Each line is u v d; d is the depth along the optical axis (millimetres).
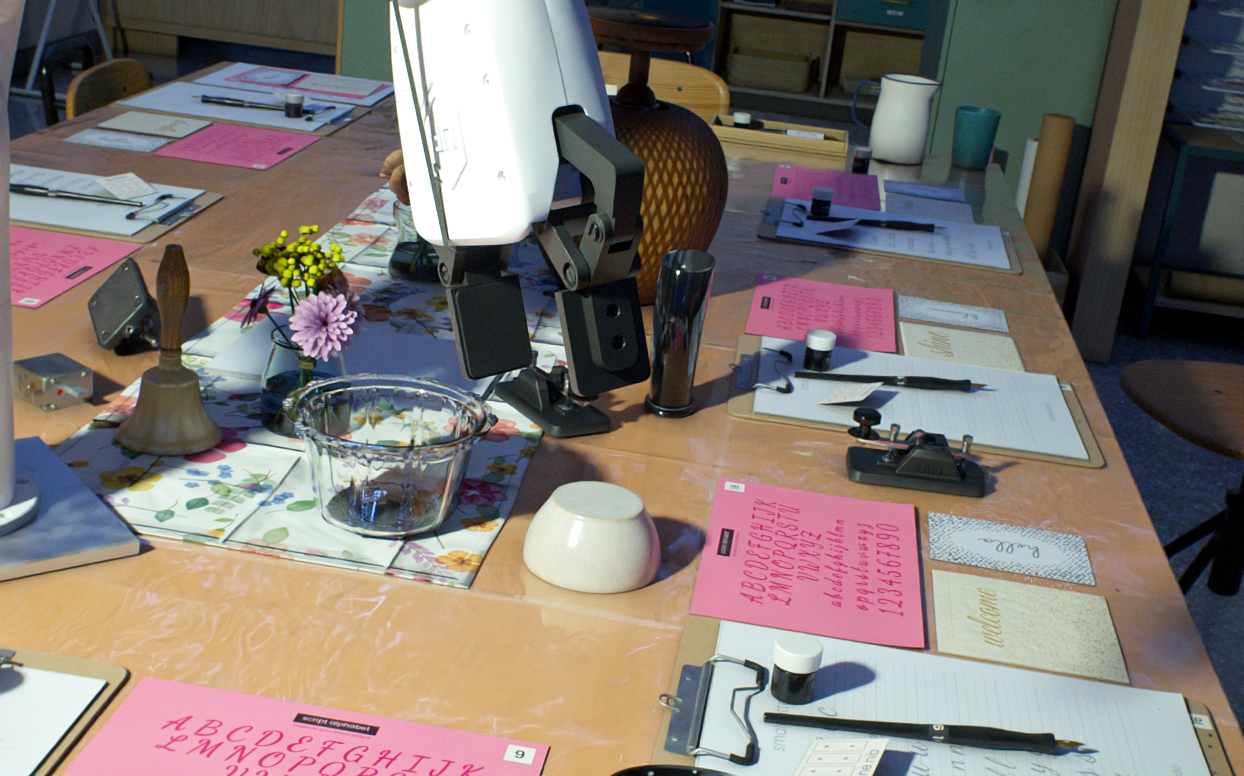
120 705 921
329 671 983
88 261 1700
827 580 1171
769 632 1078
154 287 1646
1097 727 1006
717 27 7304
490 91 572
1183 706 1041
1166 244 4465
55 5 6602
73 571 1066
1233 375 2612
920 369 1642
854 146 2781
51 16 6107
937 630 1115
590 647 1045
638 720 968
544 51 575
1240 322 4845
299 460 1273
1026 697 1032
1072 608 1169
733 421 1461
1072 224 4552
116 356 1449
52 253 1712
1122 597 1200
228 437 1300
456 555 1144
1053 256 4497
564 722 957
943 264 2079
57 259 1695
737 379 1558
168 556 1100
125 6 7005
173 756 880
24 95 6037
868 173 2576
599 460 1341
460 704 963
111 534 1096
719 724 962
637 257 586
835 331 1749
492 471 1291
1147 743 994
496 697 975
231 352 1469
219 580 1076
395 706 954
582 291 585
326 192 2089
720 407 1491
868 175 2547
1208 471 3621
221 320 1566
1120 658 1104
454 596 1090
